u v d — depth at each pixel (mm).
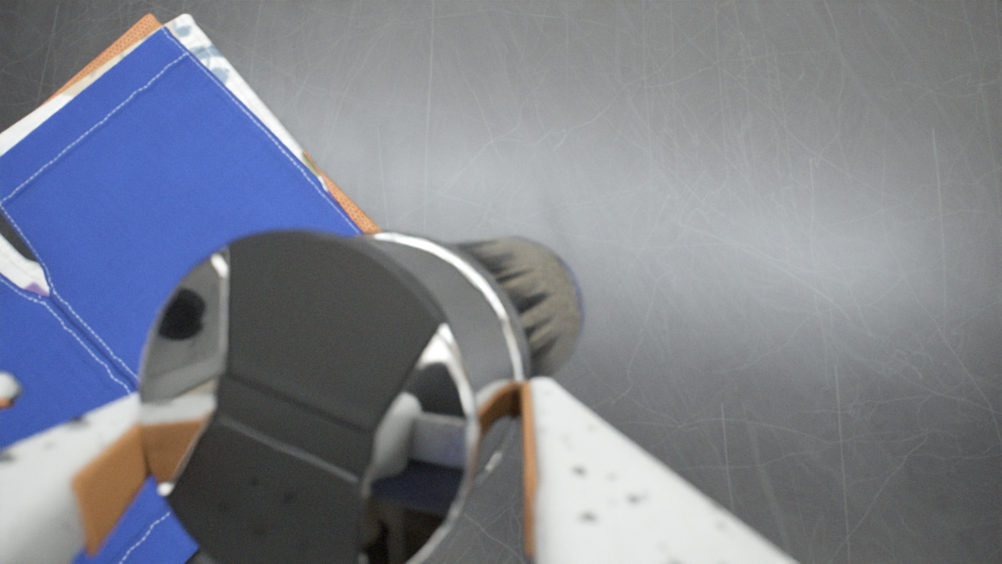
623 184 363
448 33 383
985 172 358
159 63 376
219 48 386
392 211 365
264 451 100
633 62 376
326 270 96
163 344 104
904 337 343
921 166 360
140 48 378
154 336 104
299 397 98
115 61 379
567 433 101
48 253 357
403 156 370
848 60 373
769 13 379
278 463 100
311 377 98
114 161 366
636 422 340
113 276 354
